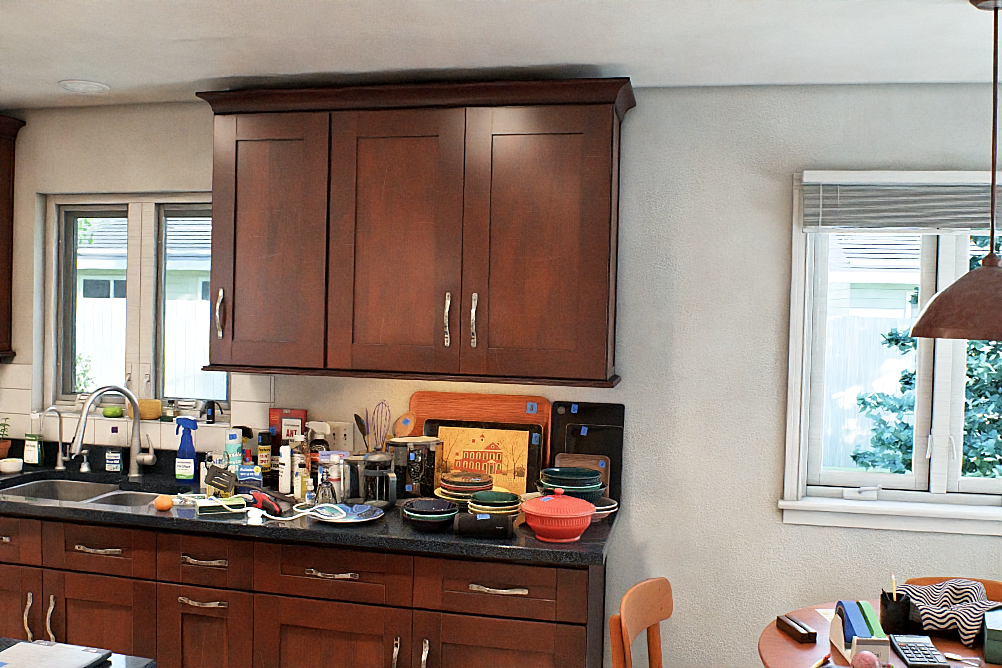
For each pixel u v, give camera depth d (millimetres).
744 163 3152
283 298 3188
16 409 3793
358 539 2776
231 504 3015
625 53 2801
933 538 3039
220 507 2998
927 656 2221
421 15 2479
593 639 2937
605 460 3220
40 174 3757
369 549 2822
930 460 3139
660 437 3230
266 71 3112
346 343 3130
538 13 2440
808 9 2334
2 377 3806
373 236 3113
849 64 2834
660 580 2863
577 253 2965
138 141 3654
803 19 2416
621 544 3266
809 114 3102
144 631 2975
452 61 2944
